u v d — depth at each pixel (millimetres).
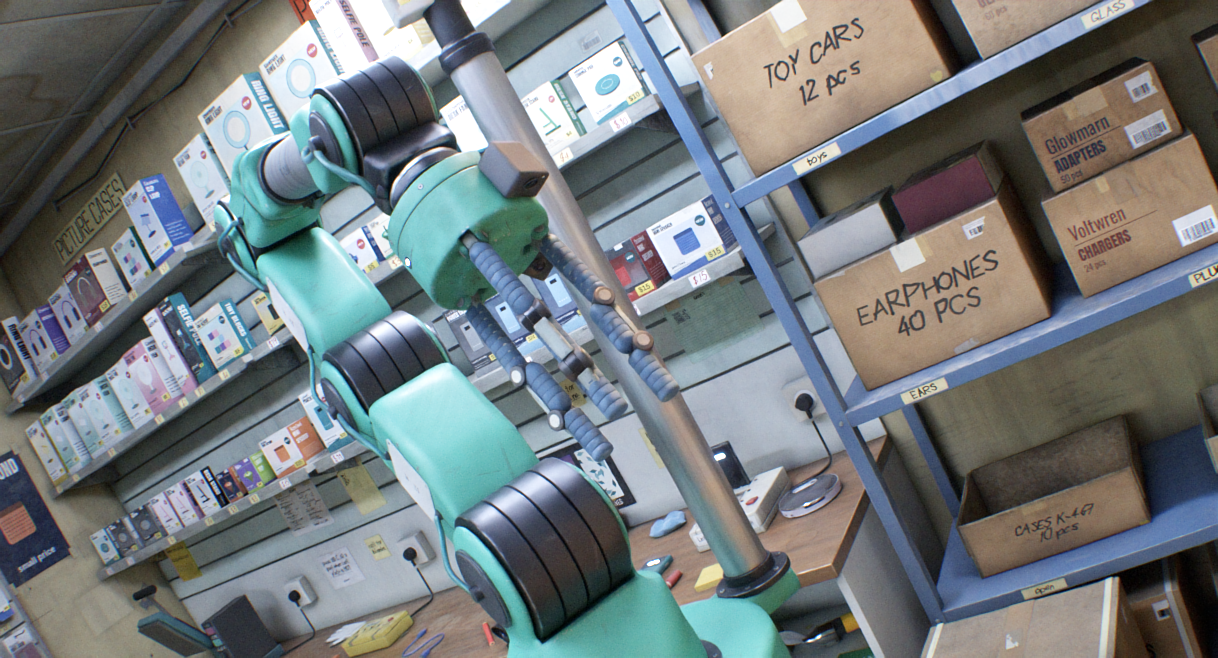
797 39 1609
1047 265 1774
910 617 1882
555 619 876
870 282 1708
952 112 1876
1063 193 1537
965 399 2056
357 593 3049
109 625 3245
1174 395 1858
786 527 1953
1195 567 1943
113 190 2949
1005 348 1578
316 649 2964
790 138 1671
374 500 2864
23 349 3086
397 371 1024
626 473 2466
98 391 2928
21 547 3080
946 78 1531
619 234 2251
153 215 2547
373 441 1032
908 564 1775
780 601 1059
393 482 2822
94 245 3087
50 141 2922
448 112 2064
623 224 2238
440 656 2303
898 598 1867
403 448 960
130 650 3272
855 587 1725
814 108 1637
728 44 1660
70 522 3272
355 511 2915
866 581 1773
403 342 1037
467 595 2692
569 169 2249
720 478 1064
